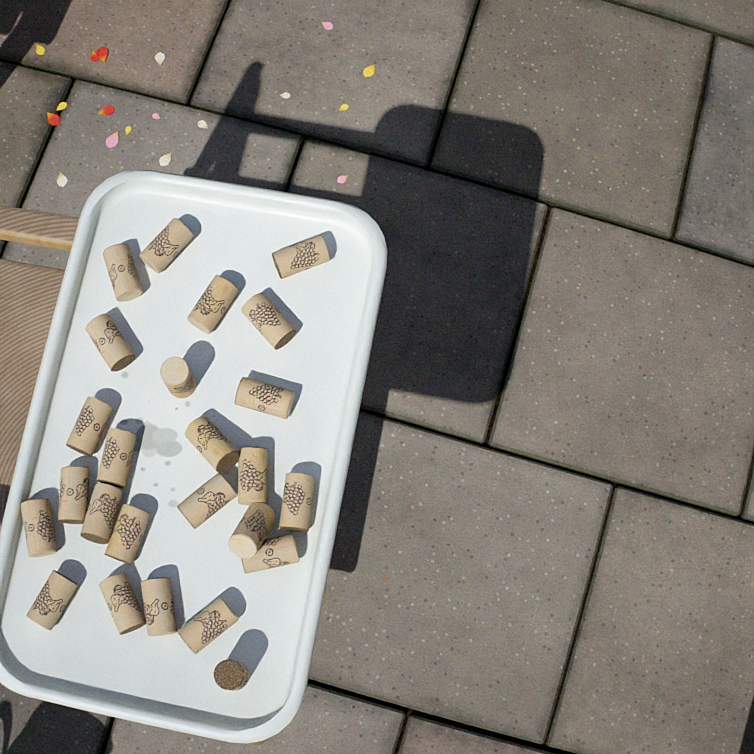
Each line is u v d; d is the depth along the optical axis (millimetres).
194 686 957
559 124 1936
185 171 1904
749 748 1681
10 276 1240
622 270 1872
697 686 1705
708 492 1782
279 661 963
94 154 1910
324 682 1704
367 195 1897
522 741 1699
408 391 1815
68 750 1667
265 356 1030
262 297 1022
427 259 1870
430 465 1787
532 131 1932
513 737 1701
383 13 1985
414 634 1722
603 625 1728
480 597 1737
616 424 1807
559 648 1719
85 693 950
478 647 1718
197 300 1042
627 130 1936
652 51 1977
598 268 1872
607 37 1982
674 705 1698
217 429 992
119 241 1056
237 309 1041
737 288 1868
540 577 1746
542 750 1683
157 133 1921
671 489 1782
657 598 1739
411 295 1855
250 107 1935
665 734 1686
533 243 1880
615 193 1906
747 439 1804
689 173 1921
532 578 1745
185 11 1983
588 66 1966
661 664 1713
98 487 976
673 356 1837
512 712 1693
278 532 991
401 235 1880
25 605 971
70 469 978
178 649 964
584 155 1923
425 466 1786
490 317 1847
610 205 1900
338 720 1687
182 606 974
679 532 1765
